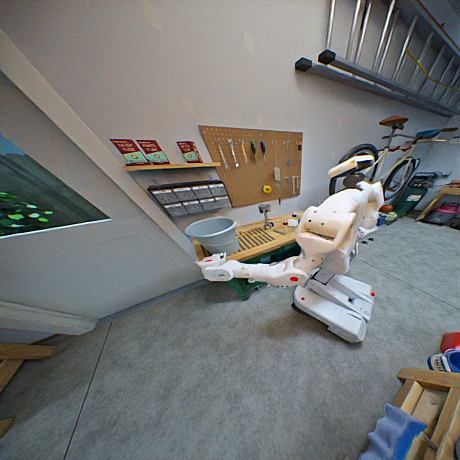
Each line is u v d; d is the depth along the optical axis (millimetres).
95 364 982
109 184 774
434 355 927
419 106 1558
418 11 865
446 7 1057
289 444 684
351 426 723
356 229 585
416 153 2331
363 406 780
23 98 521
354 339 881
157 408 797
